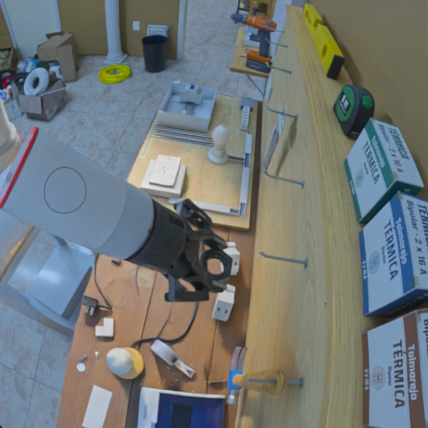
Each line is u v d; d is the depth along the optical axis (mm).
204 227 401
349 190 325
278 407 326
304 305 344
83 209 218
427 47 250
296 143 529
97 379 555
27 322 1313
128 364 493
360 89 347
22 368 1151
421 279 176
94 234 235
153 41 2651
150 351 617
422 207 218
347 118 368
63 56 2300
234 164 947
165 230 288
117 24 2480
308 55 533
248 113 1059
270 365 419
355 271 265
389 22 336
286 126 640
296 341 339
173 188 825
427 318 158
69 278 1270
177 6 2405
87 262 1433
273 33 1383
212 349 639
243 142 1013
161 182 820
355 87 348
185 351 628
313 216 378
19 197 181
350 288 254
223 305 621
